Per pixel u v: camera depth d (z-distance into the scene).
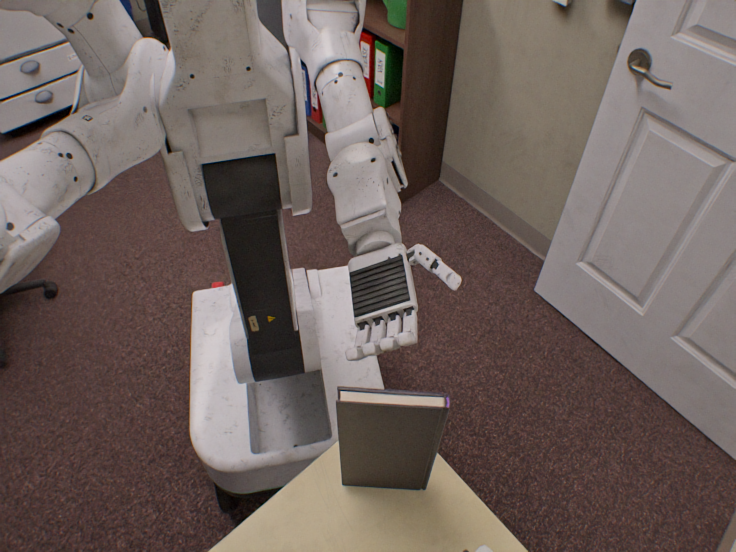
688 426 1.577
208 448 1.117
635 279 1.513
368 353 0.505
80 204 2.199
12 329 1.755
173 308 1.840
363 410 0.454
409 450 0.512
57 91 2.508
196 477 1.448
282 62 0.648
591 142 1.421
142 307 1.838
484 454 1.519
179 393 1.621
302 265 1.989
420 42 1.721
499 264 2.019
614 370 1.714
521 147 1.872
